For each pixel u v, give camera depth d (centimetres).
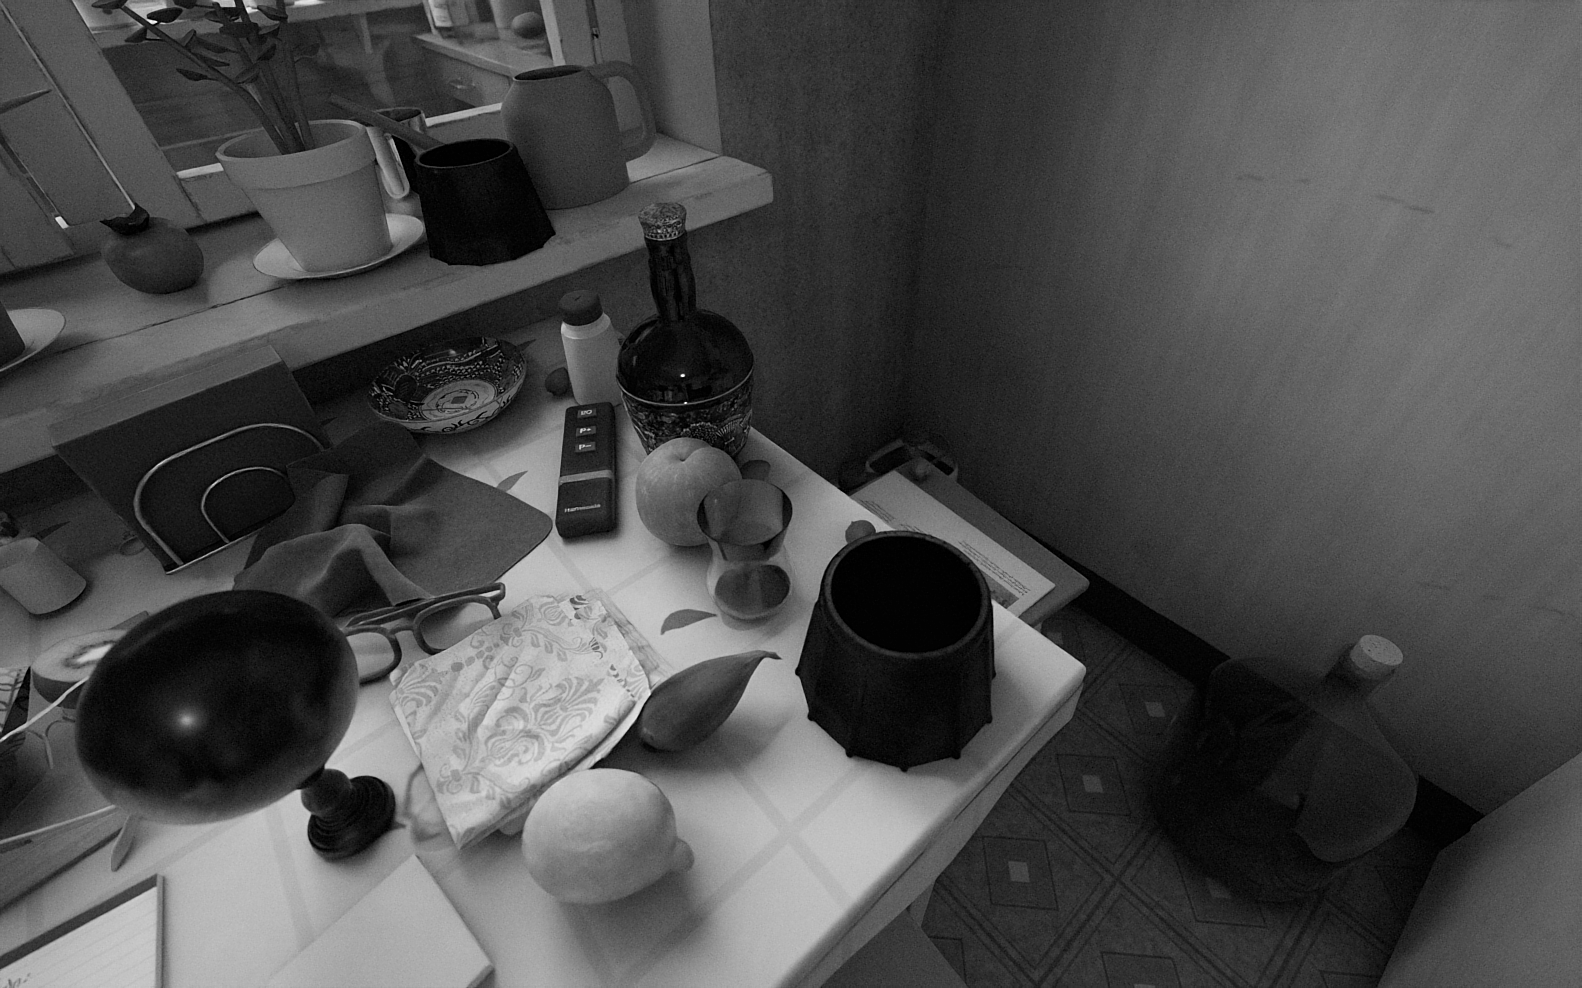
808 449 135.7
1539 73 62.9
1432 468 82.6
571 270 74.3
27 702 42.7
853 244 115.5
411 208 76.7
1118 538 123.5
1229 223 87.5
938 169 117.7
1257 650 112.0
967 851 105.8
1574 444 72.1
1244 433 97.9
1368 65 71.3
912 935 60.4
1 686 41.4
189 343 58.6
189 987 33.8
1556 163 64.5
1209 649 119.1
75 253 74.3
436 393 70.8
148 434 50.2
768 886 36.0
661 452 52.1
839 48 94.6
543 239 70.9
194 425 51.9
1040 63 96.6
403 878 36.4
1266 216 84.1
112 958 34.4
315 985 33.0
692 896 35.8
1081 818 108.6
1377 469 87.1
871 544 42.6
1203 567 112.8
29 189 67.8
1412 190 73.0
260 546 56.5
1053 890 101.2
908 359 143.2
